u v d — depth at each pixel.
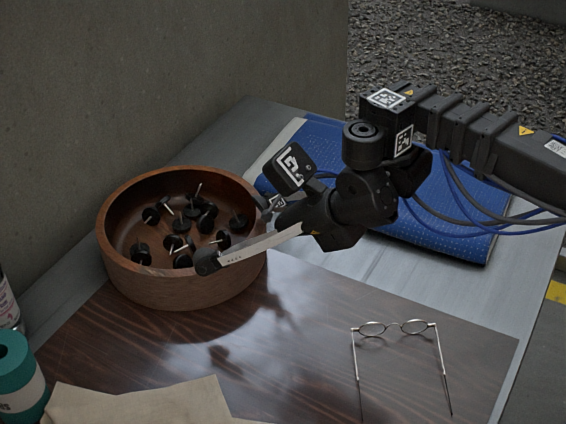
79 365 0.884
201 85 1.335
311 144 1.235
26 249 1.030
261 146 1.269
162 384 0.860
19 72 0.912
